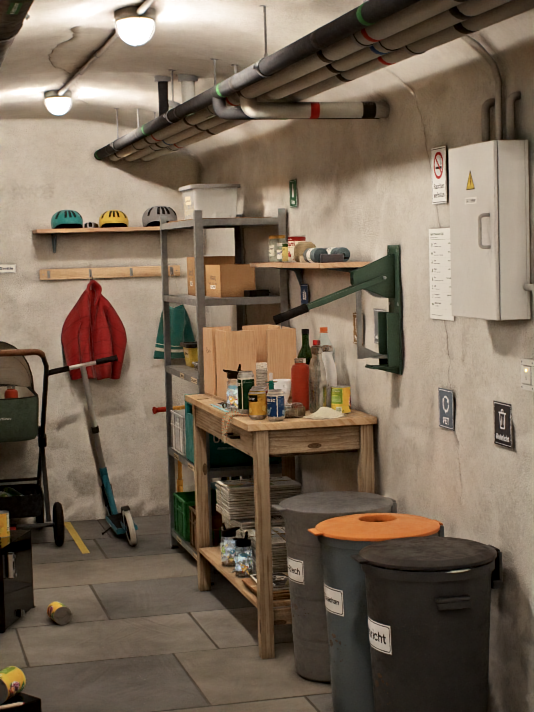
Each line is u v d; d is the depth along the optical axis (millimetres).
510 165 4029
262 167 6994
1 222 8091
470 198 4188
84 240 8216
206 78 6073
